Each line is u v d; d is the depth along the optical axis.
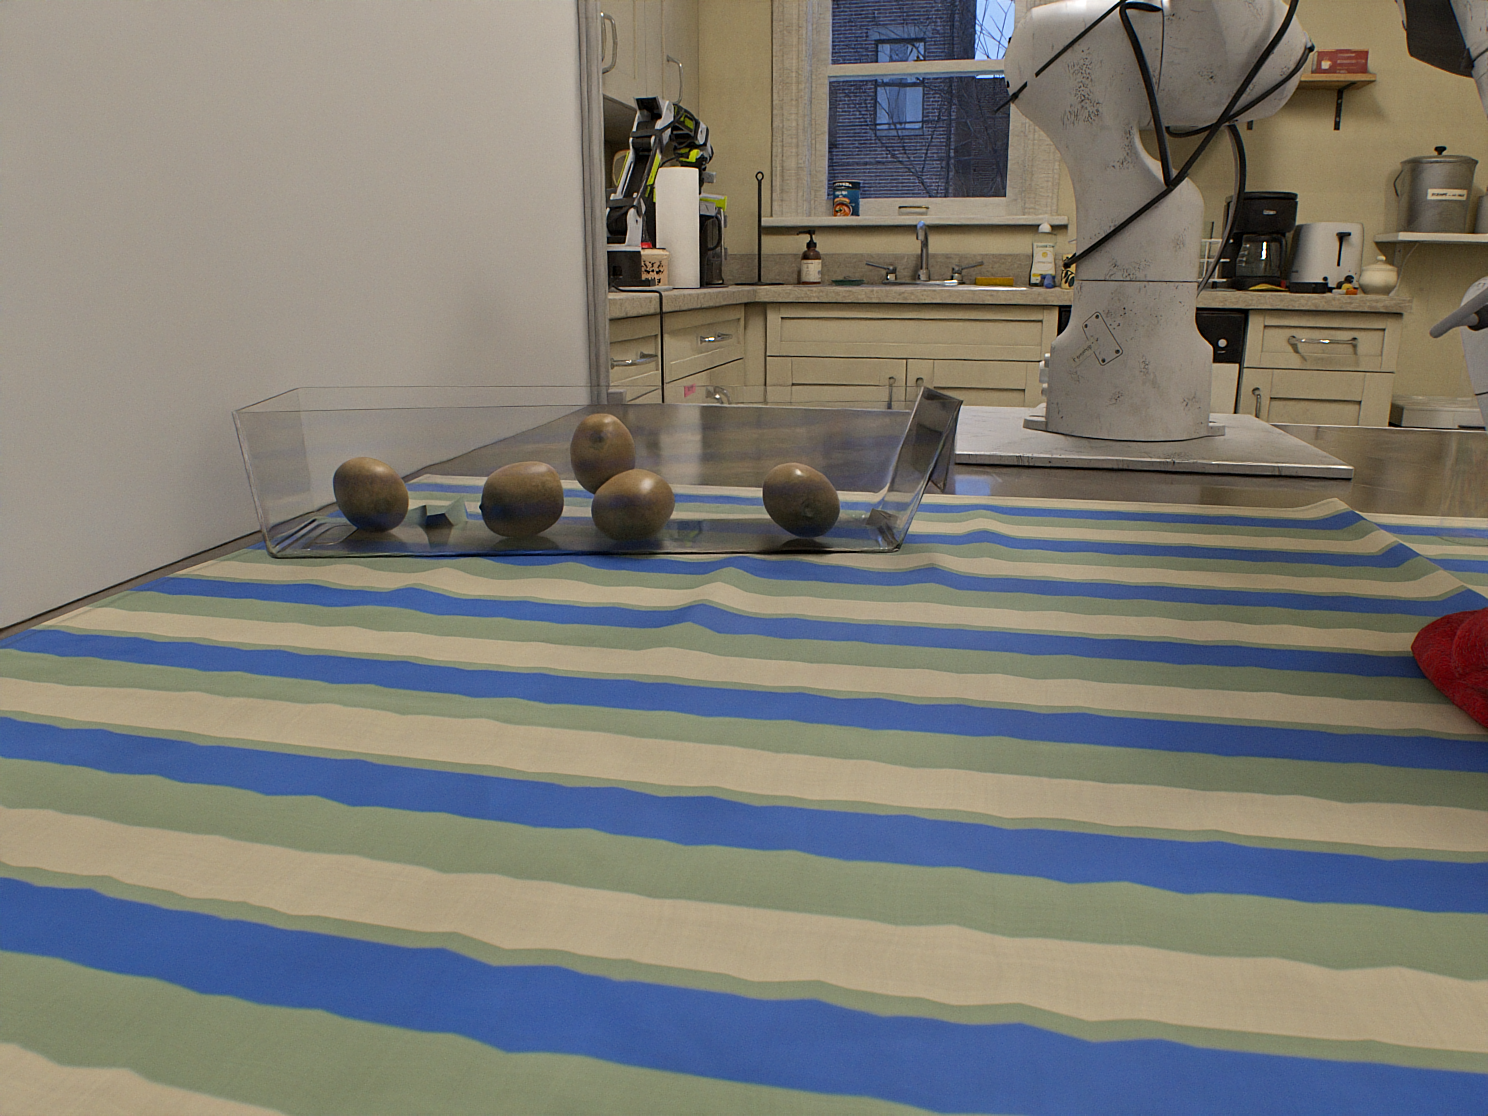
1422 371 2.948
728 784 0.324
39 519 0.484
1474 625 0.357
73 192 0.491
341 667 0.420
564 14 1.090
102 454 0.521
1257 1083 0.199
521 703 0.385
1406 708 0.374
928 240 3.103
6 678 0.406
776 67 3.154
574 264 1.165
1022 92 0.897
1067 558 0.578
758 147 3.250
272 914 0.256
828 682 0.405
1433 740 0.347
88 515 0.514
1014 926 0.251
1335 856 0.278
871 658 0.430
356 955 0.241
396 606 0.492
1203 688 0.395
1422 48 0.402
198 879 0.270
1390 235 2.756
